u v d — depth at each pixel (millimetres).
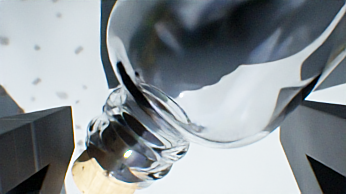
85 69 139
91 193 123
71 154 129
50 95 143
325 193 106
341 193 106
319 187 107
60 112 121
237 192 155
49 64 139
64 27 134
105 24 133
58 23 134
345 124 94
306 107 112
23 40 136
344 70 136
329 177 109
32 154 104
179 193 156
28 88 143
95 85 141
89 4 131
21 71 140
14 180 96
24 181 111
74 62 138
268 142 147
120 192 123
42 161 110
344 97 139
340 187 107
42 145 110
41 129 109
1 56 139
